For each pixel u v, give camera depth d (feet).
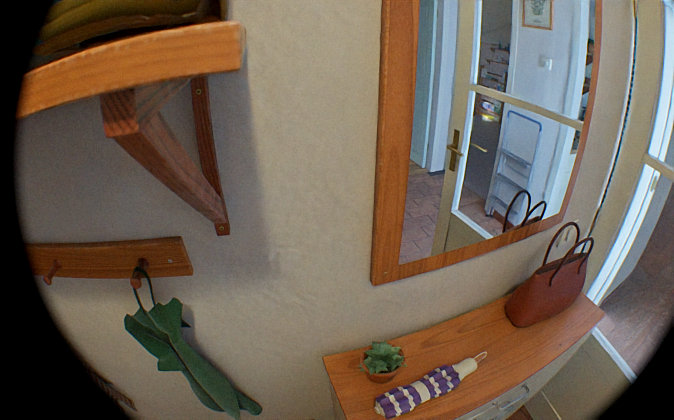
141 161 0.479
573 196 2.437
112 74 0.292
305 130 1.380
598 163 2.433
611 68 2.016
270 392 2.156
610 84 2.083
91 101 0.958
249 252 1.523
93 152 1.038
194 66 0.334
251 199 1.417
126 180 1.153
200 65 0.336
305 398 2.365
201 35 0.322
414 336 2.216
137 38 0.291
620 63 2.054
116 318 1.373
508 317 2.291
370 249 1.782
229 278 1.544
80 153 1.008
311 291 1.769
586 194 2.545
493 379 1.748
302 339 1.938
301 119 1.354
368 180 1.592
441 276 2.128
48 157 0.923
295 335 1.898
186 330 1.590
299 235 1.583
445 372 1.711
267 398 2.195
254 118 1.280
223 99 1.201
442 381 1.636
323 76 1.312
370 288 1.923
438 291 2.198
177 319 1.270
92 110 0.974
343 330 2.028
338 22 1.237
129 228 1.234
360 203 1.630
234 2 1.058
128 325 1.089
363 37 1.299
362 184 1.589
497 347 2.030
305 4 1.161
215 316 1.617
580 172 2.335
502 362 1.883
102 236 1.184
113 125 0.347
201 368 1.390
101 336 1.371
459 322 2.325
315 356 2.075
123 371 1.555
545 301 2.070
